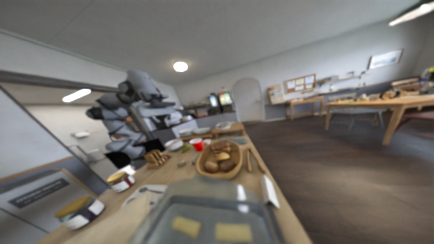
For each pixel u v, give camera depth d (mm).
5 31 827
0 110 747
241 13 1116
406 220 510
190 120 2764
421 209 539
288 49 2281
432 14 1729
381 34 1942
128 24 985
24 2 690
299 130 1951
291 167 1030
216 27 1241
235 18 1166
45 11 760
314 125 2052
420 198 584
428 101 856
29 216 636
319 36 1977
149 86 381
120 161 1741
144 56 1512
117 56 1396
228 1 959
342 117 2187
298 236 180
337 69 2298
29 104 2037
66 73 1113
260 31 1479
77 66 1214
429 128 1207
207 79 3018
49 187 723
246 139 691
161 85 2739
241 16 1155
